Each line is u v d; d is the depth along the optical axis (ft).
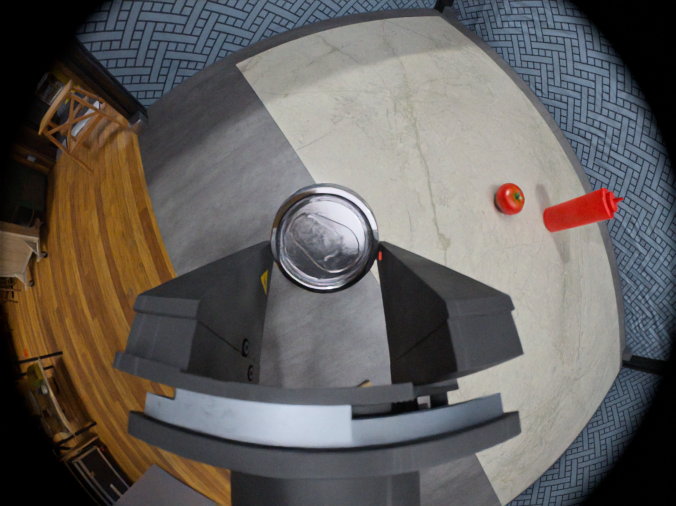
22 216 2.413
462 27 1.344
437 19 1.325
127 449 2.825
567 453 0.945
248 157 1.129
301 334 1.060
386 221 1.111
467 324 0.178
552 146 1.223
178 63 1.000
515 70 1.296
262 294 0.380
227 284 0.238
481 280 1.101
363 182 1.125
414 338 0.252
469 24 1.293
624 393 0.819
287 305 1.070
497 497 0.951
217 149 1.130
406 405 0.249
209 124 1.145
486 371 1.057
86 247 3.266
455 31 1.313
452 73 1.235
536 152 1.203
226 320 0.230
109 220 3.345
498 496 0.945
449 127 1.179
